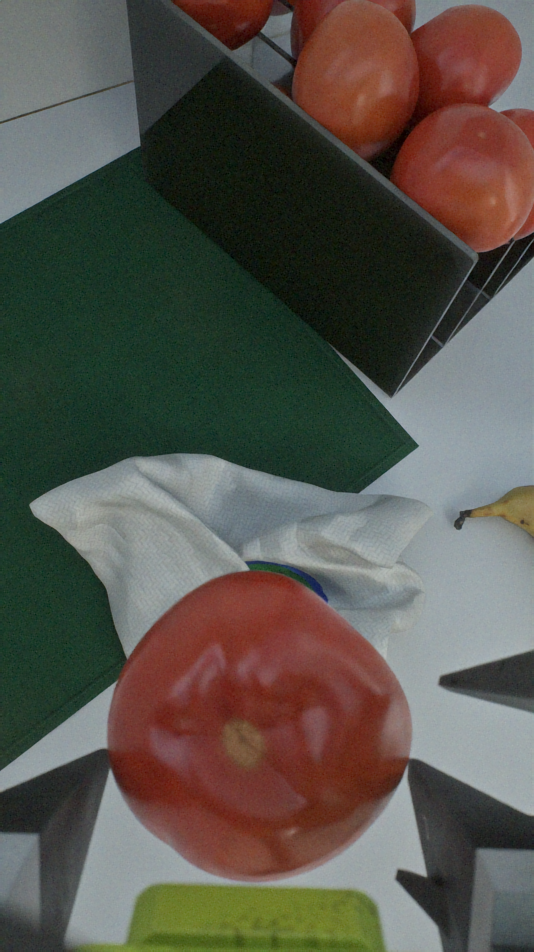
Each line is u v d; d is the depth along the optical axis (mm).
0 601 456
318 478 498
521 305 559
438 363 537
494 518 503
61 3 511
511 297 560
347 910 101
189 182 510
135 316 526
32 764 431
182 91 439
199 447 499
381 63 363
